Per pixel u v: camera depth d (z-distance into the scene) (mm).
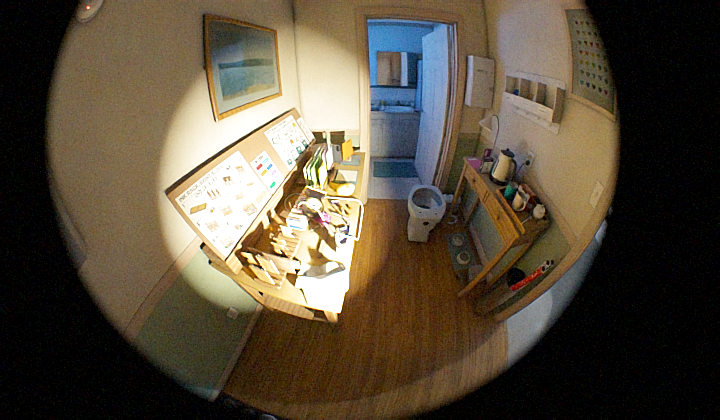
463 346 342
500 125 1077
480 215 1255
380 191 2259
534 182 613
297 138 1371
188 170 569
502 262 710
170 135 483
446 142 1611
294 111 1506
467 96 1299
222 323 494
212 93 668
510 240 509
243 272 565
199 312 398
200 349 236
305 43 1501
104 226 149
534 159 642
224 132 788
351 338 682
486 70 1095
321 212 832
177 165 515
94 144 163
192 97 577
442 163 1705
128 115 296
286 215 903
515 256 560
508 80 829
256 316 789
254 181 837
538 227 400
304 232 806
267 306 825
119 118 261
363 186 1945
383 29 2690
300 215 826
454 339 443
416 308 822
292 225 806
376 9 1240
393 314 822
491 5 816
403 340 593
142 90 341
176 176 506
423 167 2266
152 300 202
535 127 638
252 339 608
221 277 635
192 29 496
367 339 660
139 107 338
